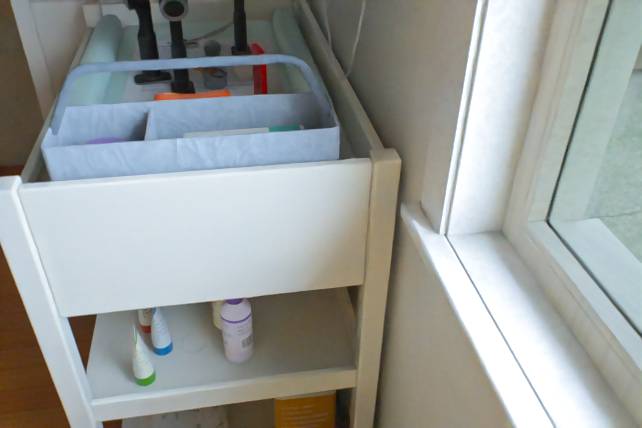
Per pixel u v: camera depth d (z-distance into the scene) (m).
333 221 0.865
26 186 0.756
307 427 1.234
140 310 1.167
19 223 0.767
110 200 0.780
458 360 0.713
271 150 0.815
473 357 0.575
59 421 1.583
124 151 0.778
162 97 0.991
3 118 2.472
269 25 1.435
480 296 0.631
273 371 1.131
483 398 0.648
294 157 0.828
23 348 1.789
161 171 0.805
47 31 1.536
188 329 1.217
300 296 1.302
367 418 1.150
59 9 1.510
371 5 0.963
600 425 0.501
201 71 1.178
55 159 0.768
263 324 1.231
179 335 1.203
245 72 1.117
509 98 0.618
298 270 0.908
